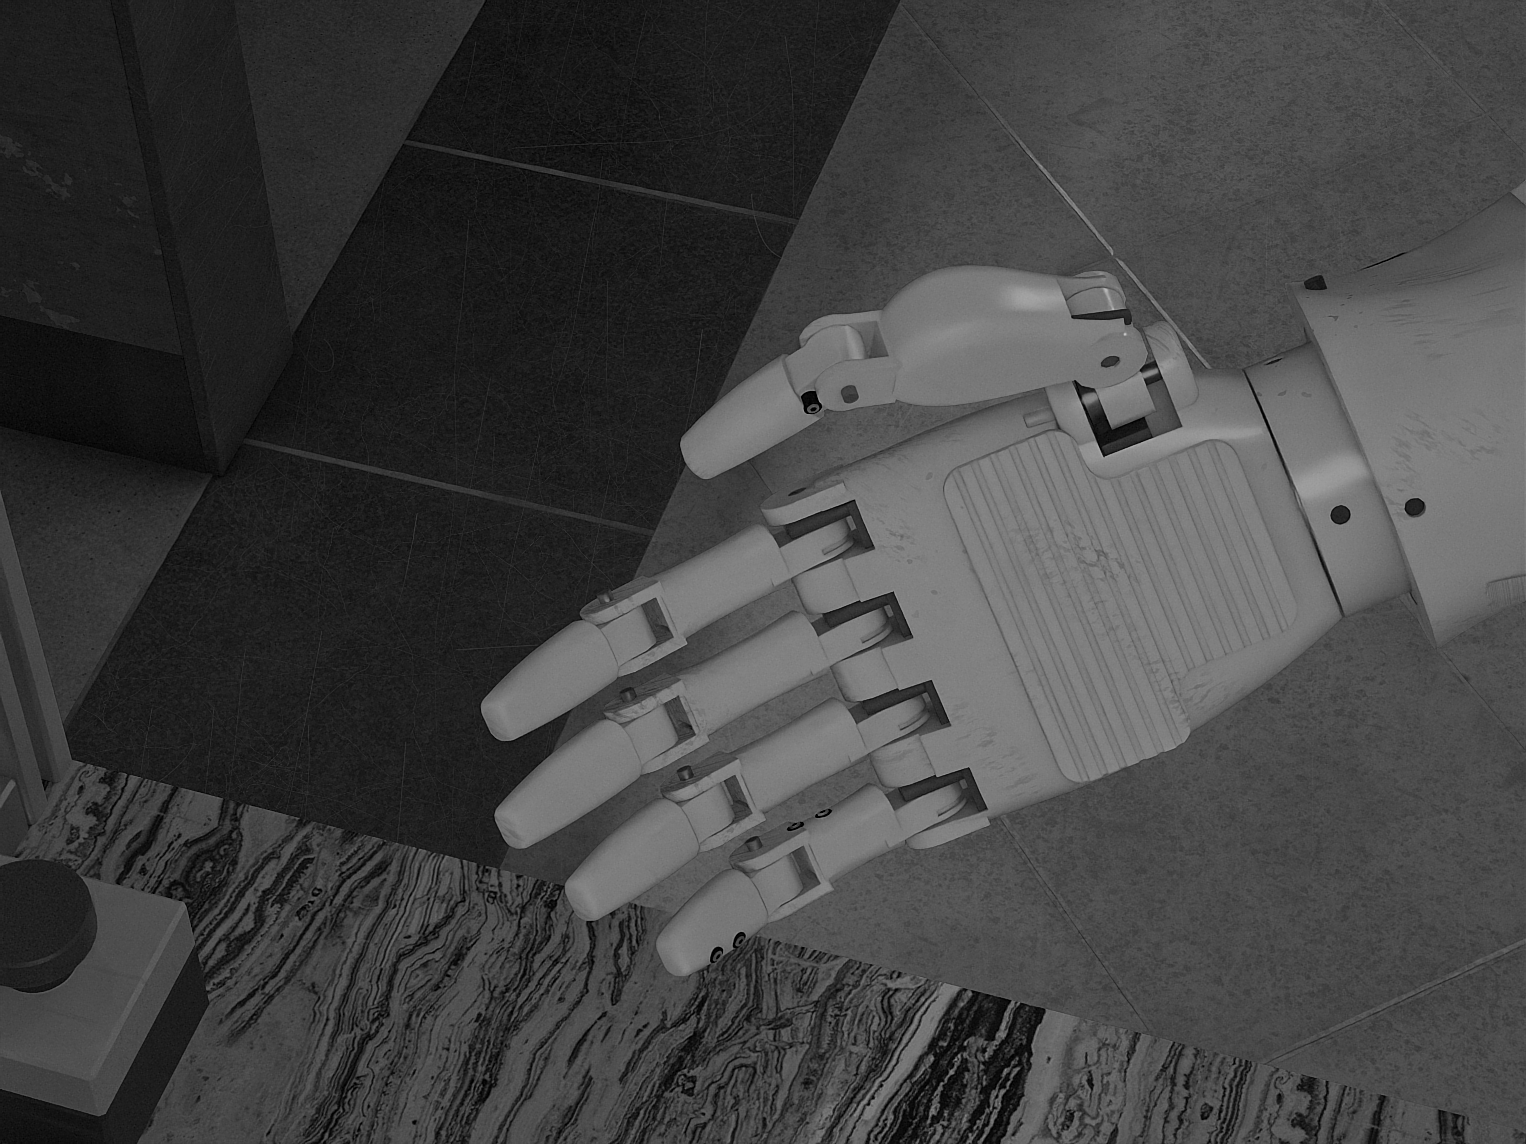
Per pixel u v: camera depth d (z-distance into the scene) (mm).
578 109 2672
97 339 2377
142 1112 1135
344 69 2709
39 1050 1097
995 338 696
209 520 2416
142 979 1114
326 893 1200
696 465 713
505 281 2557
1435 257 739
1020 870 2210
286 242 2589
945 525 735
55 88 2215
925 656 745
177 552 2399
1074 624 737
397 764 2277
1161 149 2626
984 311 696
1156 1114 1135
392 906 1196
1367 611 2336
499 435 2460
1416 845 2214
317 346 2520
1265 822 2229
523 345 2515
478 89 2690
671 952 732
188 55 2238
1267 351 2491
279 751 2287
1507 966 2154
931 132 2645
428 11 2749
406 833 2242
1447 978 2150
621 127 2658
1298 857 2211
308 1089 1150
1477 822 2224
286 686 2321
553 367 2500
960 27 2720
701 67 2699
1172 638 737
